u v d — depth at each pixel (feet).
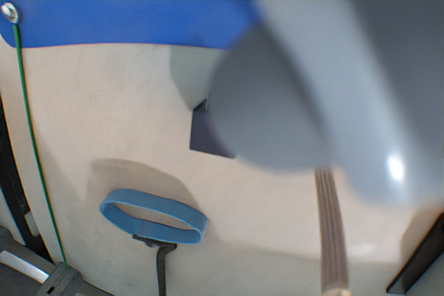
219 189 0.670
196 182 0.676
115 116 0.649
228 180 0.653
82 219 0.871
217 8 0.482
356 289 0.735
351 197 0.597
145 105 0.617
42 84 0.664
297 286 0.772
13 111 0.748
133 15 0.521
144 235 0.727
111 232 0.854
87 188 0.789
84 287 1.295
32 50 0.622
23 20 0.578
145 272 0.912
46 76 0.648
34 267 1.317
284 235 0.688
